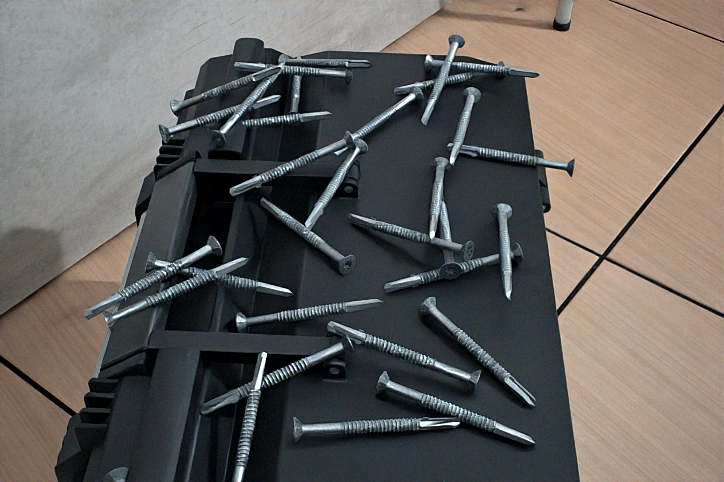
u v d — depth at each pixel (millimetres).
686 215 968
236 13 906
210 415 469
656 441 777
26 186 797
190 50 880
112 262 906
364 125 626
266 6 937
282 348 477
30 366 818
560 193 987
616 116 1081
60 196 834
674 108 1094
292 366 467
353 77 664
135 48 823
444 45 1175
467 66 655
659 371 827
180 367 461
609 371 826
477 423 455
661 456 767
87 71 792
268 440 458
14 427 774
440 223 549
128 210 915
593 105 1095
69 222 858
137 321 497
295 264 540
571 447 453
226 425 477
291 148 628
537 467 445
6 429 773
